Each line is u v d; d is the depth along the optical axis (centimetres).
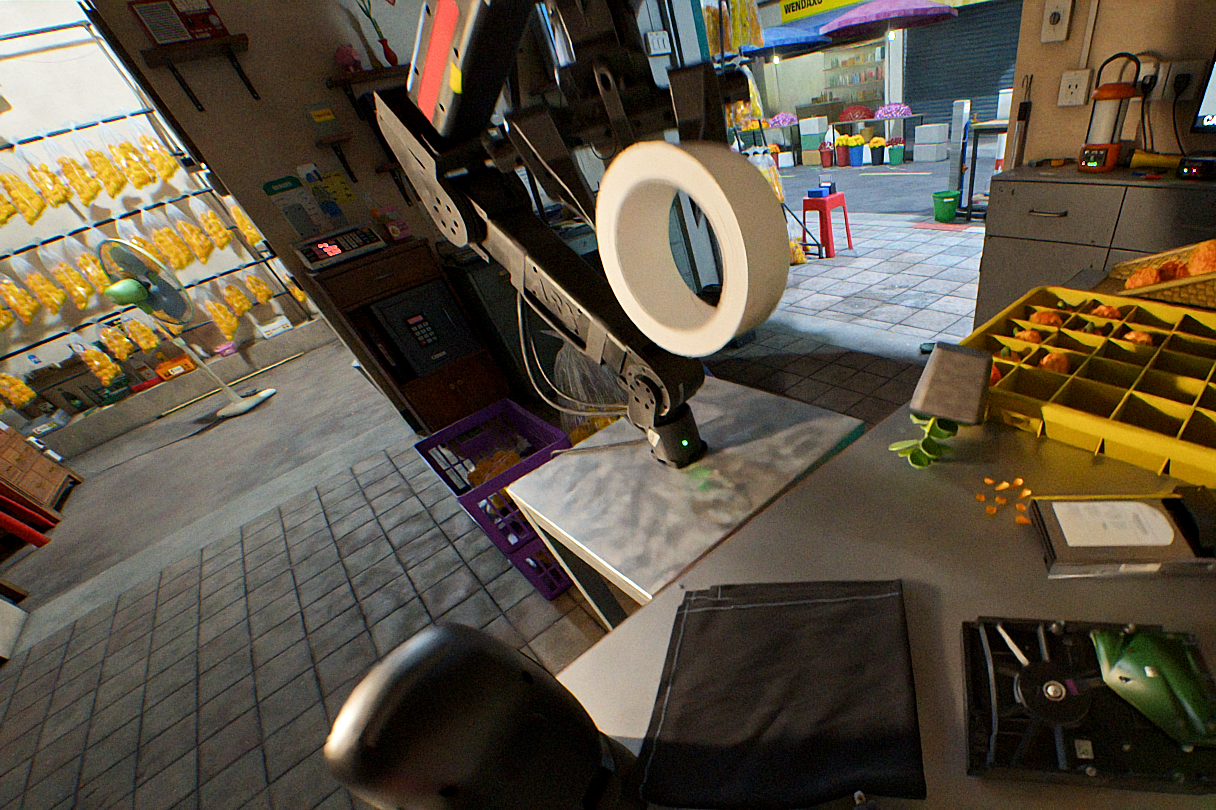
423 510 201.6
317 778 117.5
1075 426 40.6
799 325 291.2
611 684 32.3
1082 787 24.3
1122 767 23.3
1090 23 116.8
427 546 182.7
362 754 15.3
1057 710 25.4
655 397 47.3
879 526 39.8
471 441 155.2
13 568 228.9
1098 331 53.5
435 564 174.0
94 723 139.6
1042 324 55.6
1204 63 106.8
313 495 227.8
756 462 54.9
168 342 400.4
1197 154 111.5
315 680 141.4
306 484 237.9
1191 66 108.7
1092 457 42.8
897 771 25.0
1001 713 25.8
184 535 221.0
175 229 364.8
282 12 154.2
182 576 194.4
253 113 162.0
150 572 201.2
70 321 347.6
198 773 122.0
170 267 372.8
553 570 160.7
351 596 167.8
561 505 54.1
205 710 138.1
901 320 278.8
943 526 38.9
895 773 24.8
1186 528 35.2
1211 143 117.7
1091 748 24.2
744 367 257.2
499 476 121.9
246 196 171.6
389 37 179.2
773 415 61.9
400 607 160.0
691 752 27.9
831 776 25.5
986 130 381.5
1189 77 109.5
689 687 30.8
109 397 362.6
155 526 233.8
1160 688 25.3
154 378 381.4
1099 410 45.6
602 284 46.2
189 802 115.9
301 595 172.3
